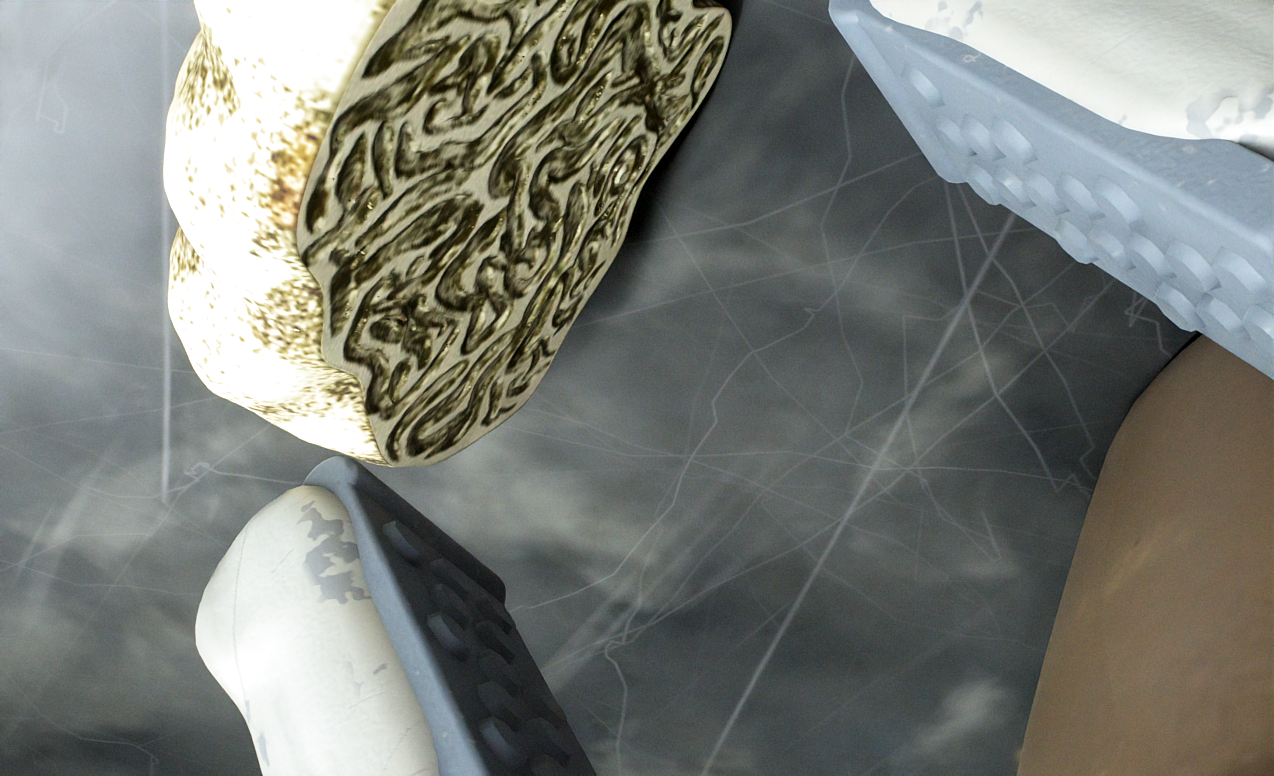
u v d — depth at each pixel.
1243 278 0.074
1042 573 0.178
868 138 0.143
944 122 0.096
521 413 0.170
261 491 0.182
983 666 0.189
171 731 0.216
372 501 0.097
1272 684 0.106
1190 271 0.078
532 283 0.133
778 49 0.138
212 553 0.190
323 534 0.092
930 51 0.090
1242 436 0.129
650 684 0.198
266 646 0.090
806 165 0.145
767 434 0.168
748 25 0.136
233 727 0.213
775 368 0.162
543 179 0.124
